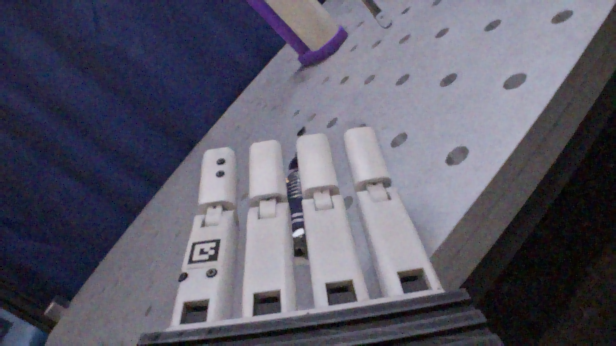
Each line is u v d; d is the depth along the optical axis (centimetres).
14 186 67.4
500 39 20.2
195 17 71.9
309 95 40.3
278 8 42.1
